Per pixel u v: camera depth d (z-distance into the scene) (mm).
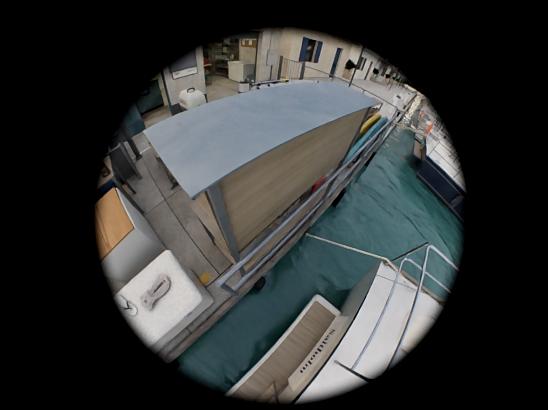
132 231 1111
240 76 5185
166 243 1836
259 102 725
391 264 1451
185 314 1015
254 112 651
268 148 513
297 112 707
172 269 1160
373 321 1203
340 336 1190
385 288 1404
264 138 543
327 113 765
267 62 4352
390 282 1449
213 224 1172
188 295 1083
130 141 2180
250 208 846
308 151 936
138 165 2459
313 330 1651
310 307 1808
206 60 4438
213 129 544
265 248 1862
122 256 1103
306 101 822
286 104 749
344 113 818
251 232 1096
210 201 550
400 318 1228
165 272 1134
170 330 946
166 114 3588
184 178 403
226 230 732
